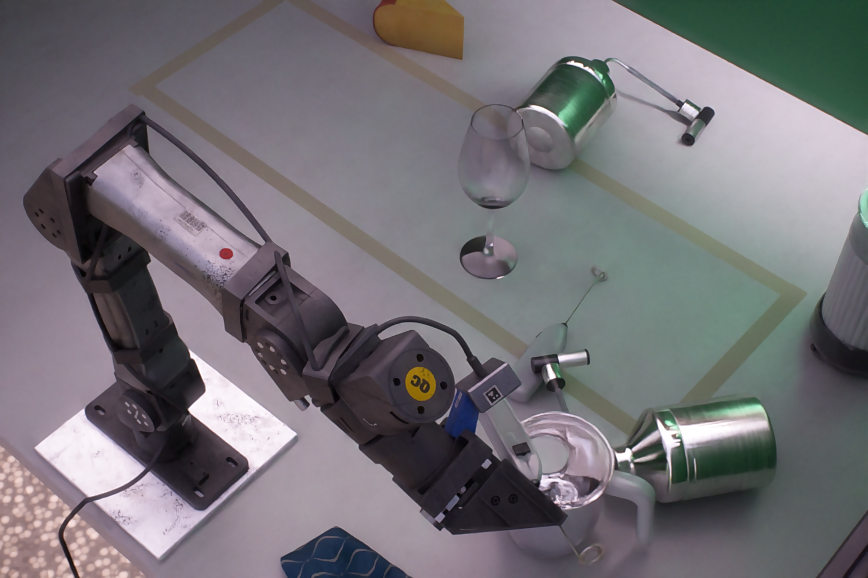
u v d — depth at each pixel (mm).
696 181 1732
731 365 1547
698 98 1830
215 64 1864
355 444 1475
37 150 1755
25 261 1635
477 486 1168
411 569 1380
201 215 1095
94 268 1188
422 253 1650
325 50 1885
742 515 1423
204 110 1806
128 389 1349
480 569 1381
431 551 1393
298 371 1051
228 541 1398
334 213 1690
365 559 1371
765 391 1525
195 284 1094
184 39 1896
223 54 1877
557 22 1928
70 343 1558
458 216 1689
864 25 1689
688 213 1696
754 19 1803
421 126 1790
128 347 1285
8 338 1561
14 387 1518
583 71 1714
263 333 1054
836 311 1488
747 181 1732
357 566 1368
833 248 1662
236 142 1768
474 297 1607
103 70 1854
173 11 1935
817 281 1628
